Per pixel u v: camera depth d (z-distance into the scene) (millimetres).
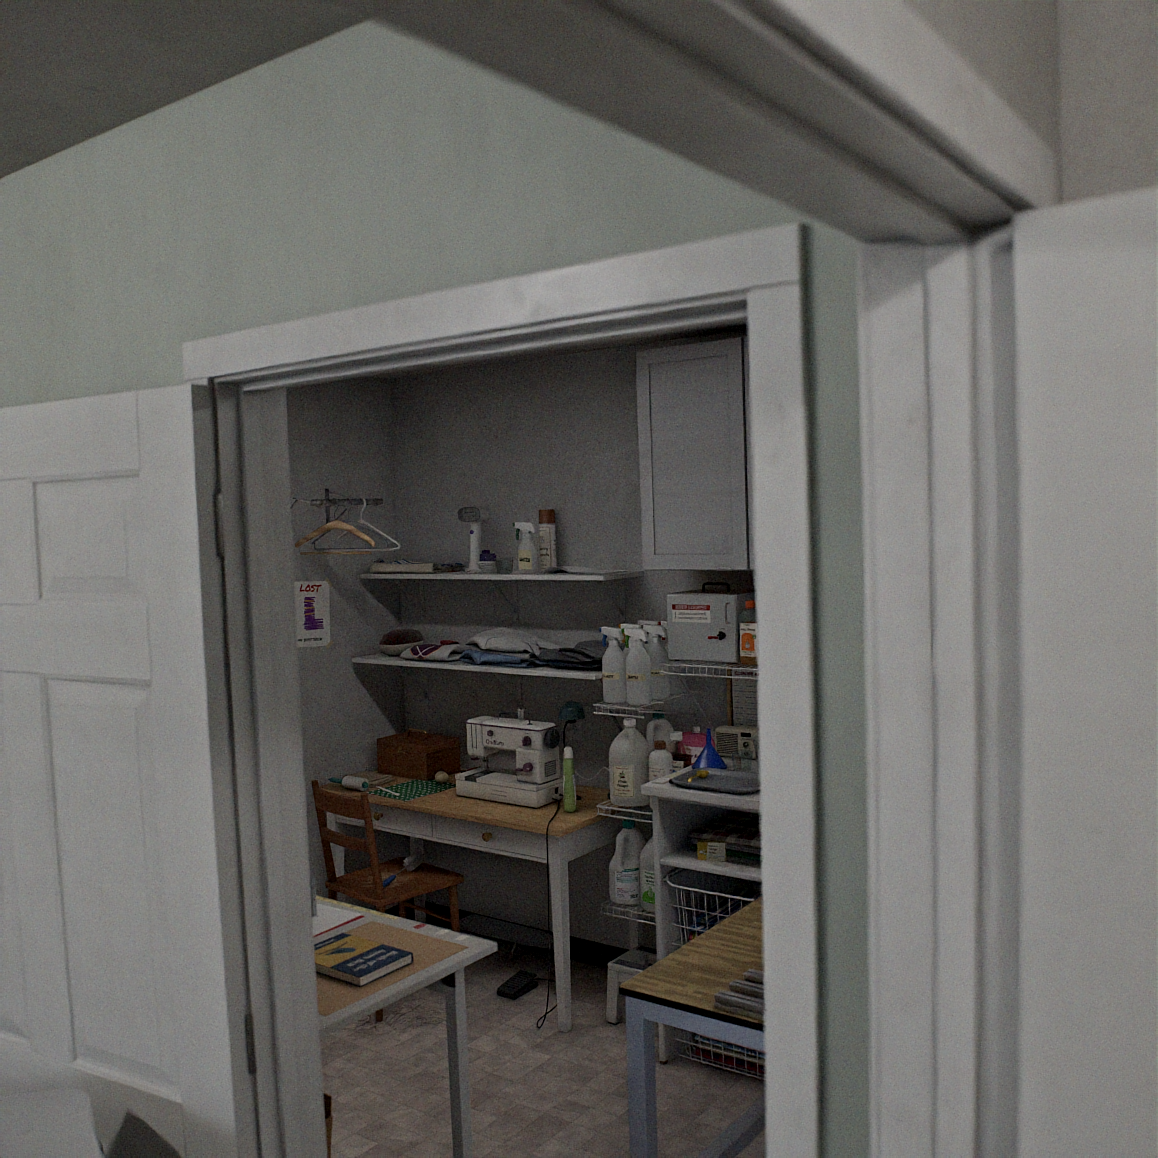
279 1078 1693
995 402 839
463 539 4796
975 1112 874
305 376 1548
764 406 1092
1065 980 793
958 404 845
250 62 1498
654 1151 2508
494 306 1281
